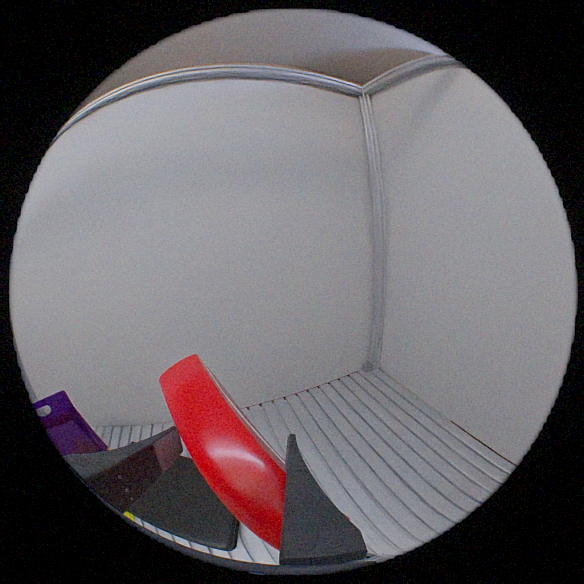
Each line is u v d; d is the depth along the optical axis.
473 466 0.282
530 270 0.246
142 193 0.396
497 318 0.336
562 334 0.154
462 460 0.314
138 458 0.073
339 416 0.568
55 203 0.286
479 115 0.229
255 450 0.106
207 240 0.483
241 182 0.477
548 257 0.195
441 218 0.439
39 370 0.316
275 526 0.068
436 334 0.511
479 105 0.209
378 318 0.697
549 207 0.158
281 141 0.482
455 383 0.451
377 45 0.626
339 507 0.298
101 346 0.426
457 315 0.442
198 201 0.453
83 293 0.383
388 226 0.616
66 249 0.338
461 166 0.342
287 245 0.558
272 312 0.586
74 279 0.365
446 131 0.337
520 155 0.182
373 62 0.854
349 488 0.343
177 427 0.120
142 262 0.435
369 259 0.664
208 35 0.469
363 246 0.644
